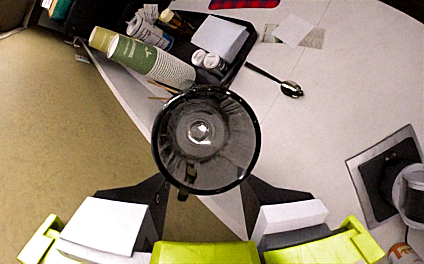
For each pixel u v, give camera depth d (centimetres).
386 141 23.6
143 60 33.8
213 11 49.2
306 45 34.1
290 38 36.1
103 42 32.9
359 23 26.8
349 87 29.2
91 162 18.5
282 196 8.4
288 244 6.2
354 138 28.4
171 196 22.6
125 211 6.3
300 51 34.9
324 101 32.1
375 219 23.1
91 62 61.0
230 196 27.6
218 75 45.9
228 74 40.5
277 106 37.7
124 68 78.5
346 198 28.3
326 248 5.8
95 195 7.0
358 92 28.1
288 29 36.3
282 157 36.5
